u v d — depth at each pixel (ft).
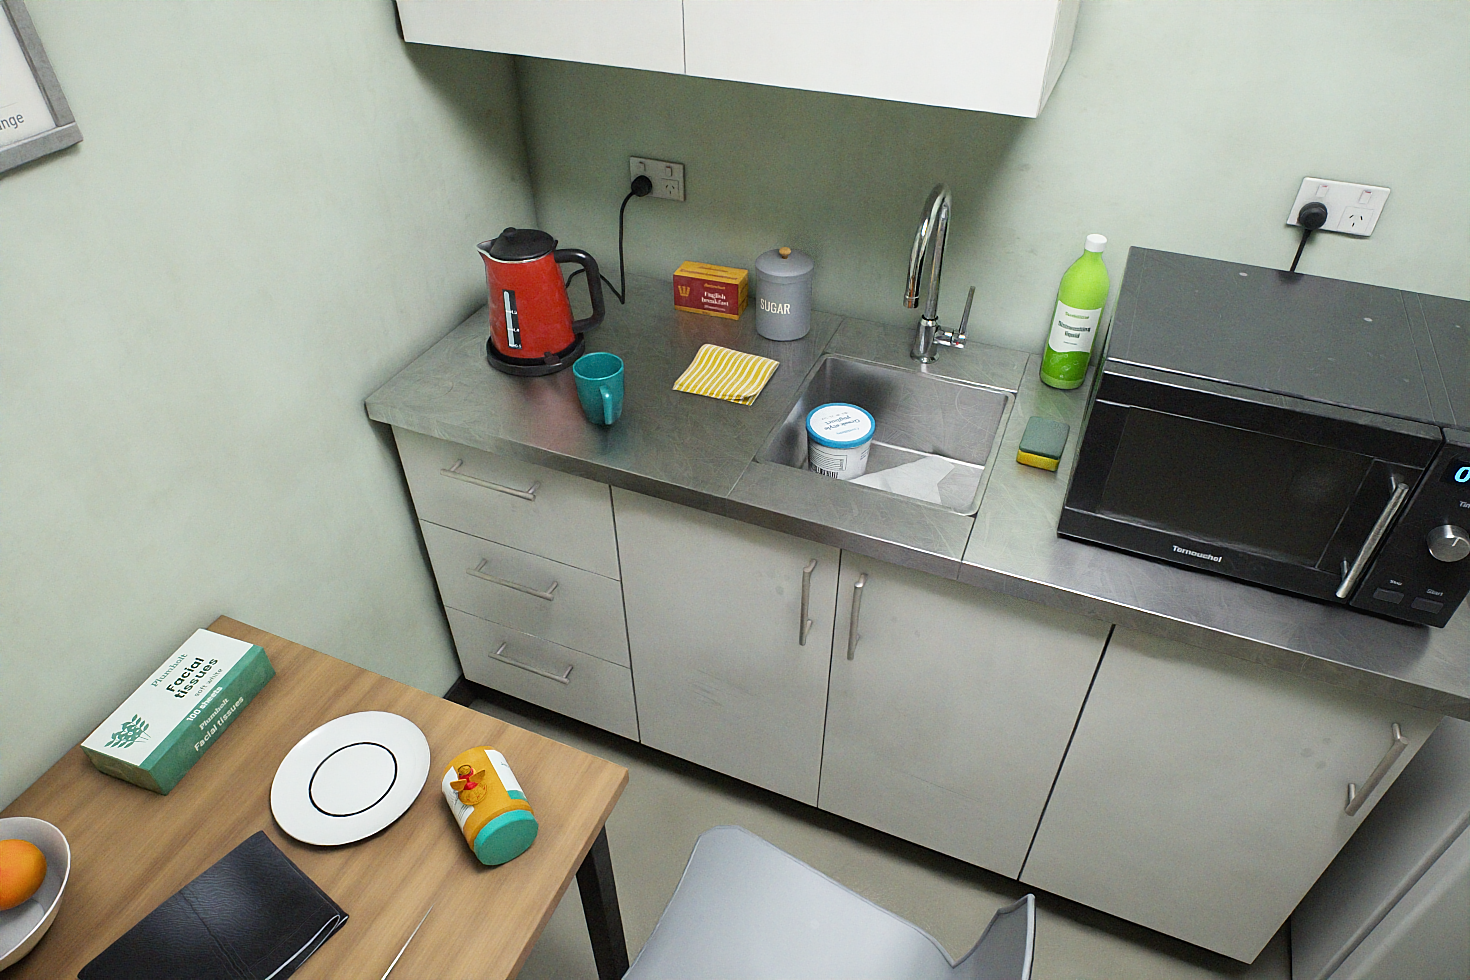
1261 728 4.334
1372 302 4.280
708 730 6.161
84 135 3.611
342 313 5.110
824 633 5.136
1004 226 5.350
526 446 5.069
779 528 4.686
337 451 5.337
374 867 3.763
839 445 5.335
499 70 5.838
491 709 7.316
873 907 4.517
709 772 6.874
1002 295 5.602
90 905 3.643
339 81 4.699
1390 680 3.826
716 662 5.681
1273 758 4.413
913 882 6.220
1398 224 4.576
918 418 5.749
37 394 3.688
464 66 5.530
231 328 4.463
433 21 4.802
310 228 4.759
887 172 5.429
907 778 5.625
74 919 3.601
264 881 3.652
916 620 4.797
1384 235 4.628
